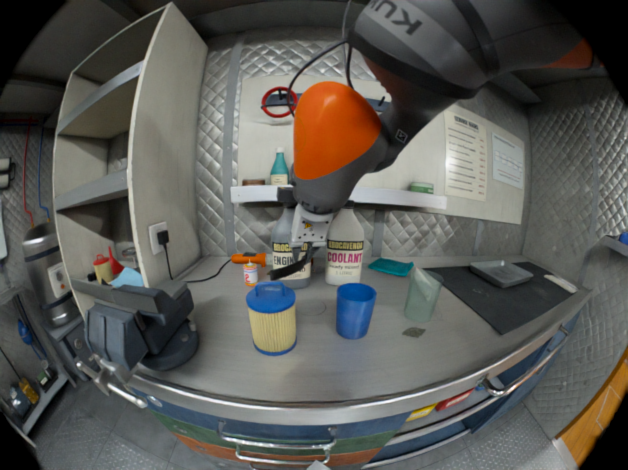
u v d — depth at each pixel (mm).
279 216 756
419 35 72
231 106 617
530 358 343
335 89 188
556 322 222
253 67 568
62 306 572
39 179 426
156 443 484
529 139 617
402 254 815
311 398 228
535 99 408
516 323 297
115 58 281
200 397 195
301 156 260
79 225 501
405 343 326
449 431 550
